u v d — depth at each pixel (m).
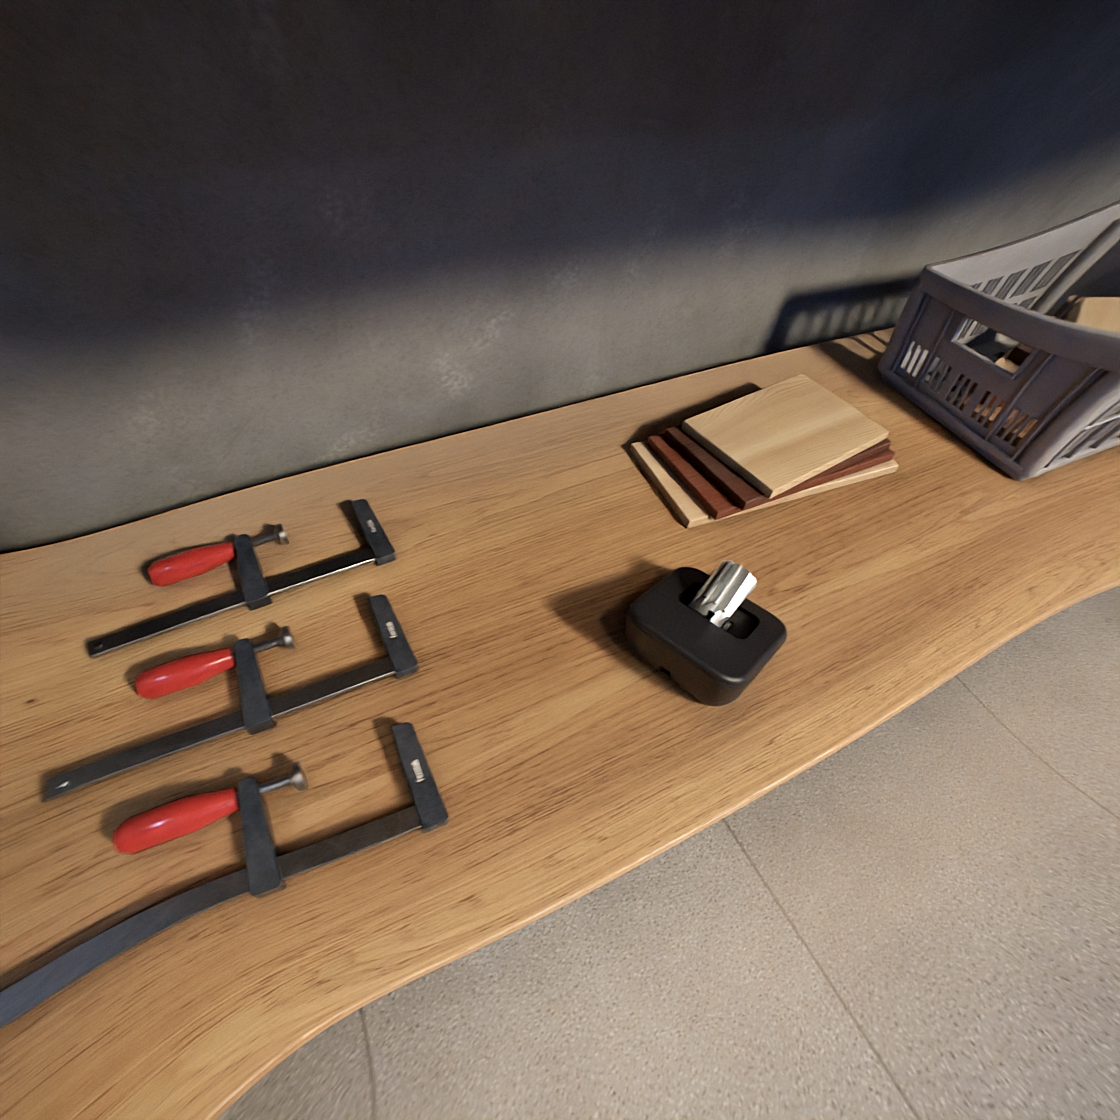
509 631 0.546
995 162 0.947
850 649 0.552
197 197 0.512
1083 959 0.580
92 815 0.421
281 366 0.657
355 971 0.367
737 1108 0.486
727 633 0.498
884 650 0.553
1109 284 0.887
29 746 0.453
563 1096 0.481
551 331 0.789
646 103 0.629
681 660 0.471
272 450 0.724
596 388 0.895
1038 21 0.824
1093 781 0.688
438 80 0.532
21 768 0.442
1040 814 0.656
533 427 0.749
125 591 0.553
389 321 0.680
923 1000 0.540
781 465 0.647
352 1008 0.356
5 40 0.452
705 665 0.458
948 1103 0.509
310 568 0.570
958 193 0.953
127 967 0.368
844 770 0.682
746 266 0.860
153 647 0.515
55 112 0.467
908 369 0.875
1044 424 0.685
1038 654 0.801
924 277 0.748
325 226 0.576
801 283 0.934
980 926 0.581
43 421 0.580
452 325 0.719
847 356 0.909
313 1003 0.355
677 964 0.546
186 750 0.456
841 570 0.616
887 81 0.755
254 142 0.504
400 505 0.646
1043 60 0.867
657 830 0.438
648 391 0.814
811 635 0.560
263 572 0.577
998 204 1.020
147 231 0.514
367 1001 0.362
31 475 0.610
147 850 0.406
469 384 0.788
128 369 0.580
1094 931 0.595
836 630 0.566
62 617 0.529
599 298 0.787
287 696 0.482
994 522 0.679
